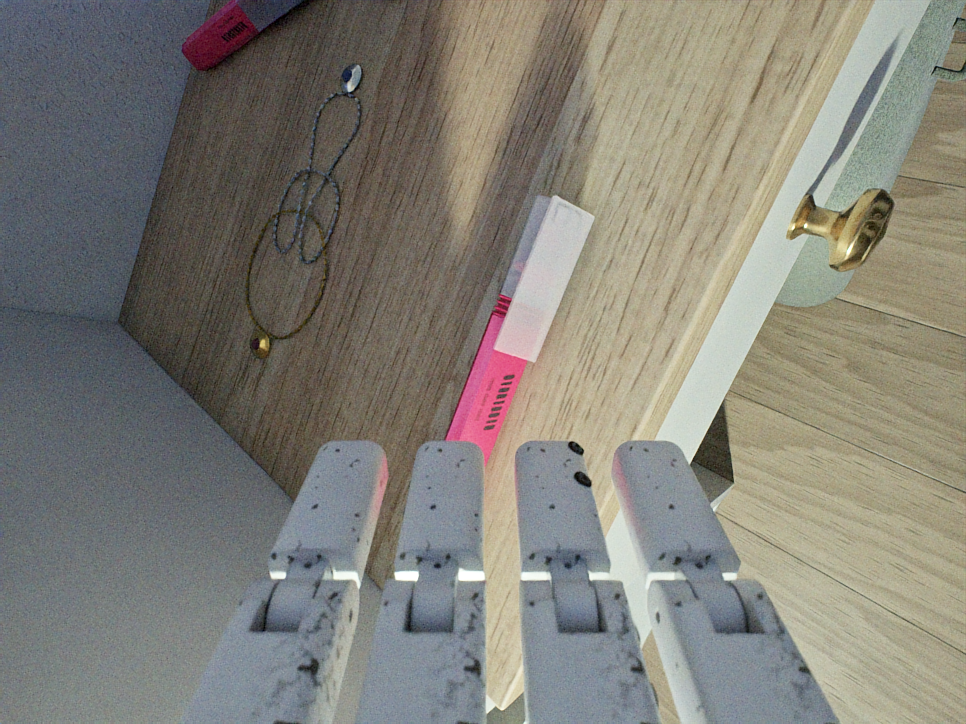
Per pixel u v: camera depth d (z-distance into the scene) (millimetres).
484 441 184
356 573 79
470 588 71
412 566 78
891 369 724
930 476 691
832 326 766
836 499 746
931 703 672
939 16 401
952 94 712
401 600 68
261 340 278
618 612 66
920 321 710
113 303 387
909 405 709
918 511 695
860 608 721
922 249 716
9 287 337
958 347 686
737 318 215
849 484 739
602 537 80
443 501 85
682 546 76
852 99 204
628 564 274
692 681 61
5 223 323
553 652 61
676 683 66
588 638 63
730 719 55
